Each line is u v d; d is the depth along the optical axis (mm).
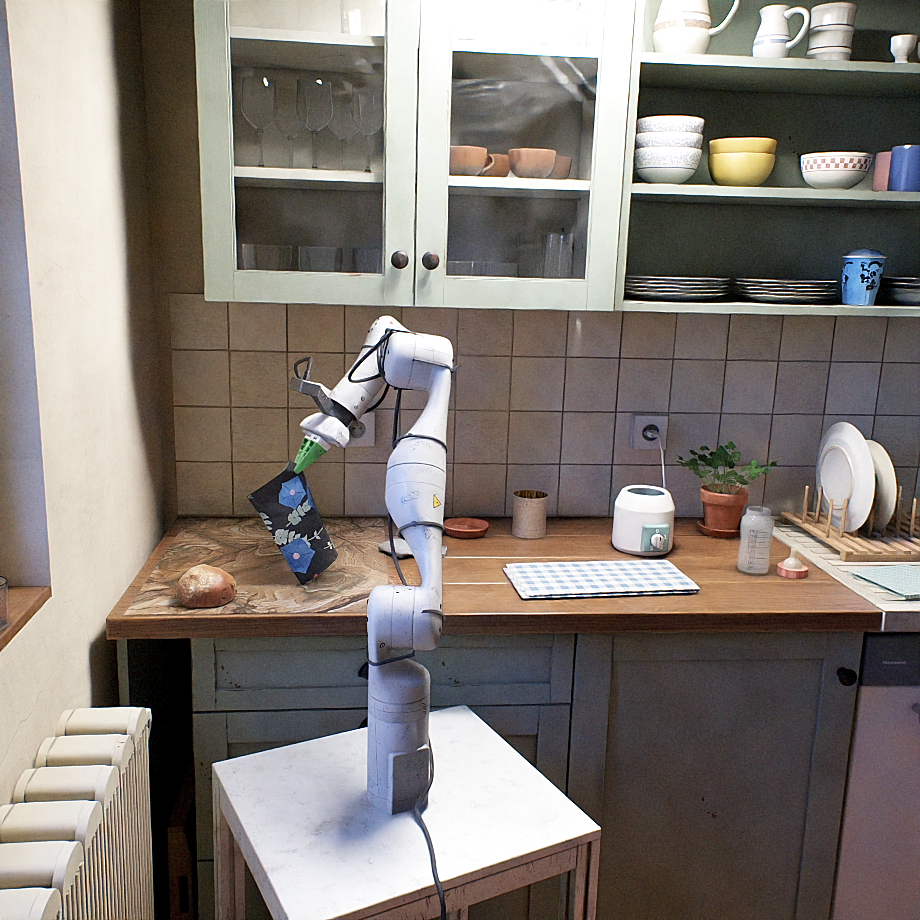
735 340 2209
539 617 1655
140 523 1945
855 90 2036
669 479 2271
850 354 2245
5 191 1267
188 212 2033
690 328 2192
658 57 1789
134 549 1896
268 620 1606
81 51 1536
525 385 2183
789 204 2092
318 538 1748
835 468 2109
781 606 1725
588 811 1798
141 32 1946
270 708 1686
